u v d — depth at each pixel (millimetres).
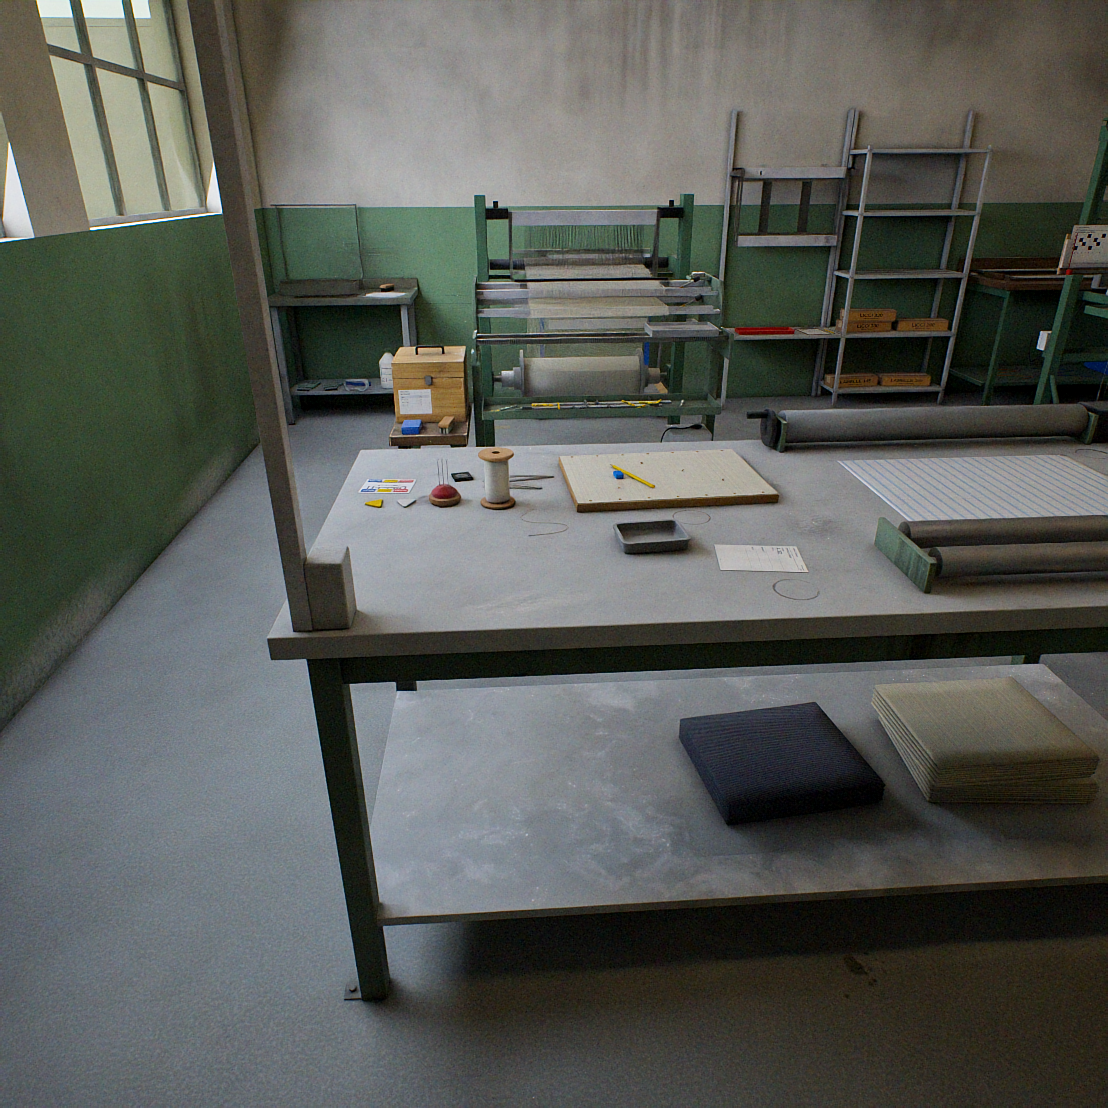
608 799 1774
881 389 5580
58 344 2725
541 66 4906
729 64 4970
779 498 1671
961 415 1960
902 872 1584
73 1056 1481
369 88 4893
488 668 1280
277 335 5021
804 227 5223
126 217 3437
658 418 5374
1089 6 4970
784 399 5817
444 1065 1463
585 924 1737
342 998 1583
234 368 4499
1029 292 5698
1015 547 1303
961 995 1583
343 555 1172
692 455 1870
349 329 5487
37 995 1592
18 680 2443
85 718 2410
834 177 5105
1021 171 5351
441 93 4930
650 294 3225
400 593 1297
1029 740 1765
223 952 1678
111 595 3029
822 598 1275
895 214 5090
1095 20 5004
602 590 1303
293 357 5541
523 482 1766
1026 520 1406
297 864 1893
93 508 2919
